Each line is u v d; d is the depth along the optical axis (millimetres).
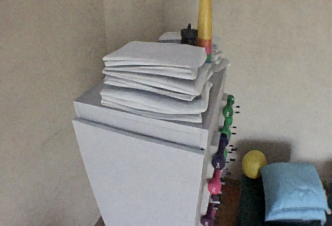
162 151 560
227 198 2237
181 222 687
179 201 634
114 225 899
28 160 1036
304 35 1420
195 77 527
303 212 1201
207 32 737
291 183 1280
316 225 1283
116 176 693
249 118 1945
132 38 1560
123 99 585
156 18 1662
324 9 1248
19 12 818
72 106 1388
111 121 620
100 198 818
